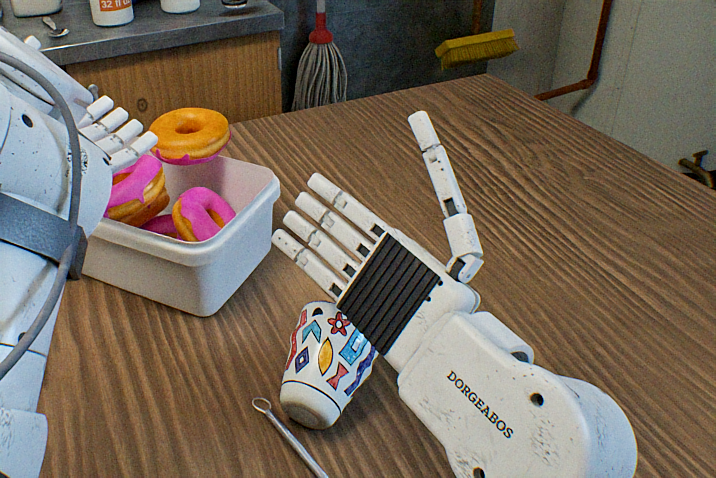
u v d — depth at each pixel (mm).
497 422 364
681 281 707
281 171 961
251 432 566
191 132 825
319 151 1010
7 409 288
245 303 712
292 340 586
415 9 2031
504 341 414
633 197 853
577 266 737
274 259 778
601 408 380
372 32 2013
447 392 390
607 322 659
